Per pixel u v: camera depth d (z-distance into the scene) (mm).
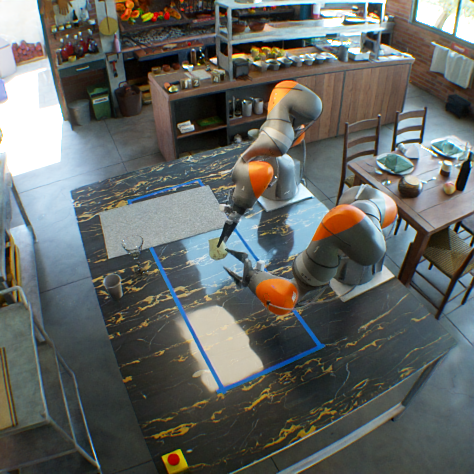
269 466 1952
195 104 3812
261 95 4071
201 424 1335
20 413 1344
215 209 2228
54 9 4132
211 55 6433
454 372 2309
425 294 2812
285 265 1911
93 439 2049
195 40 5210
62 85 4784
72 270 3050
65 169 4164
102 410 2193
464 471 1817
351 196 1591
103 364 2433
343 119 4432
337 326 1642
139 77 5713
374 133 4651
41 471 1729
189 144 4064
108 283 1756
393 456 1943
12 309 1730
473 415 2068
